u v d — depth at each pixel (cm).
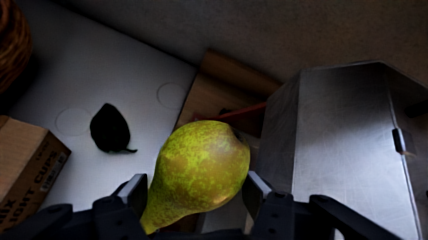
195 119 50.1
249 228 22.6
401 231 13.9
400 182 15.4
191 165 10.6
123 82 48.6
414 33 36.6
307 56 46.6
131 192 10.1
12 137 27.1
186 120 50.0
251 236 5.8
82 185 37.6
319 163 18.6
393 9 34.3
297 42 44.2
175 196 11.1
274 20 41.4
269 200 9.2
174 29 50.0
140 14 48.8
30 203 30.7
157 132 46.4
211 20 45.3
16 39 34.3
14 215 27.8
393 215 14.5
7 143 26.6
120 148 39.0
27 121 38.8
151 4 45.7
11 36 33.6
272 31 43.6
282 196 9.5
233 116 43.3
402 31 36.8
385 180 15.8
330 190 17.0
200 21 46.2
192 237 6.7
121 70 49.7
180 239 6.5
